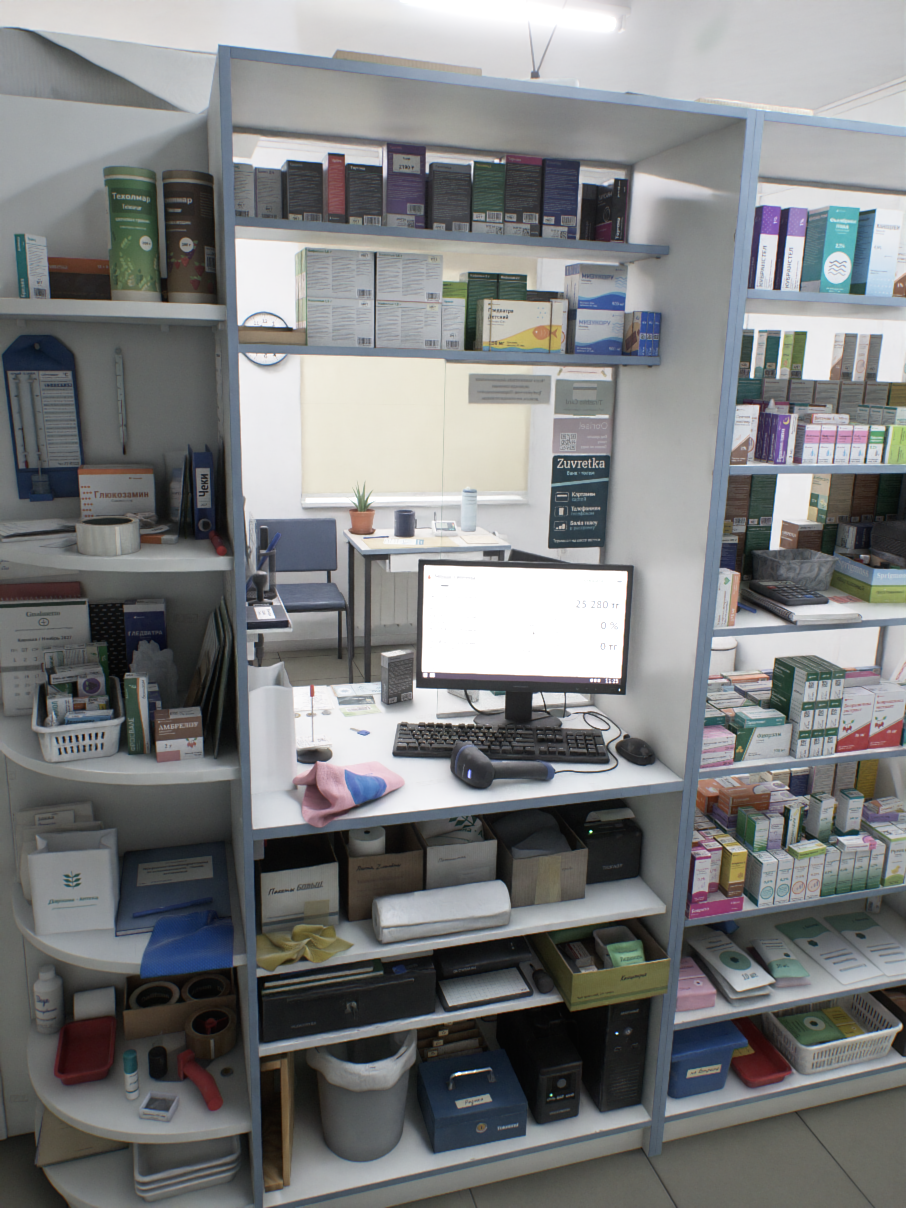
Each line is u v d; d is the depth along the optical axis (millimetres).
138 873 1887
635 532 1978
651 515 1908
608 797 1788
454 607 1993
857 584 2041
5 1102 2035
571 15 2839
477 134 1702
